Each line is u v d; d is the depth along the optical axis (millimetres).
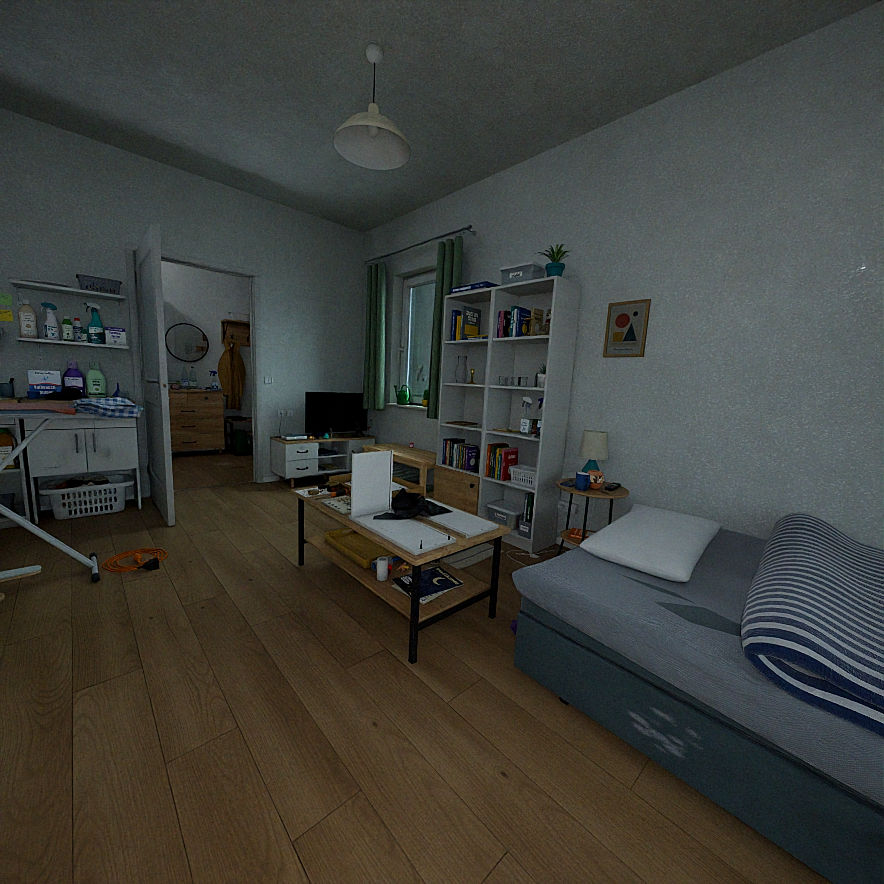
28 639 1598
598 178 2495
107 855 907
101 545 2467
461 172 3081
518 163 2916
